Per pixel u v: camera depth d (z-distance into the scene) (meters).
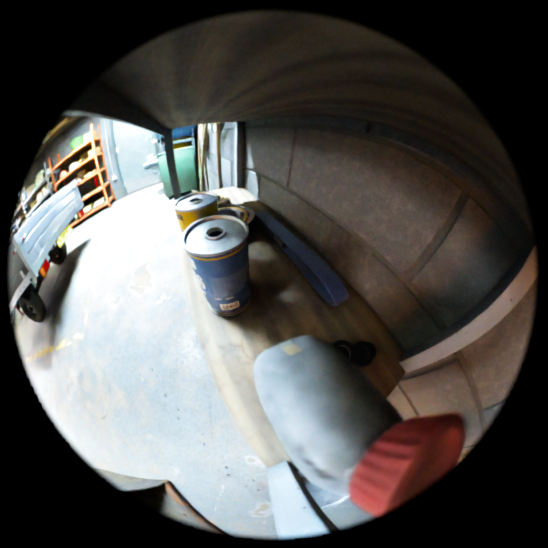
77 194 0.671
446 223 0.129
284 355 0.084
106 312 0.653
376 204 0.228
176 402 0.463
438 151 0.087
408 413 0.215
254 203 0.582
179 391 0.502
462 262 0.115
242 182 0.691
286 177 0.420
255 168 0.555
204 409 0.472
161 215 1.449
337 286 0.299
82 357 0.393
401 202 0.184
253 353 0.234
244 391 0.192
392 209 0.204
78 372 0.312
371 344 0.228
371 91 0.051
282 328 0.268
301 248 0.364
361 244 0.293
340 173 0.265
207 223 0.206
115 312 0.673
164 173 1.425
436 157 0.096
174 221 1.362
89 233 1.224
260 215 0.471
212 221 0.210
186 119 0.245
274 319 0.278
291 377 0.067
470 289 0.106
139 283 0.847
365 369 0.219
